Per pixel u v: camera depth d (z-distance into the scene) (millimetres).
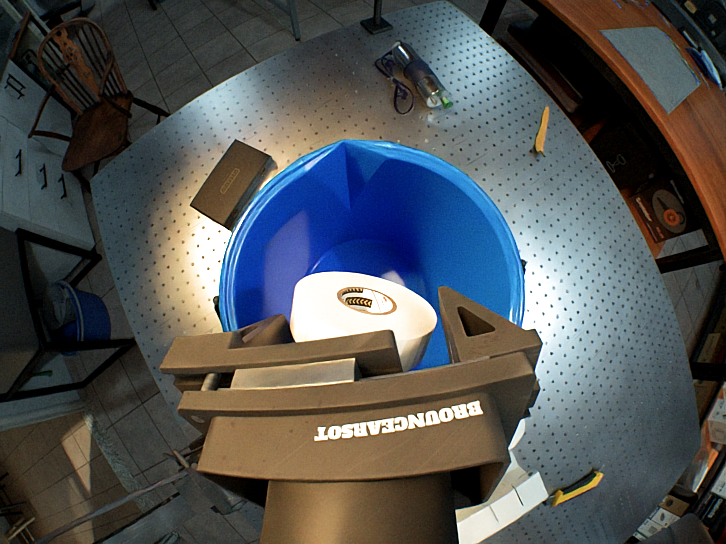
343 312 136
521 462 456
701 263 504
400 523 52
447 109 579
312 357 86
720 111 502
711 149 454
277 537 52
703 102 495
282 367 89
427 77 527
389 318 139
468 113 579
